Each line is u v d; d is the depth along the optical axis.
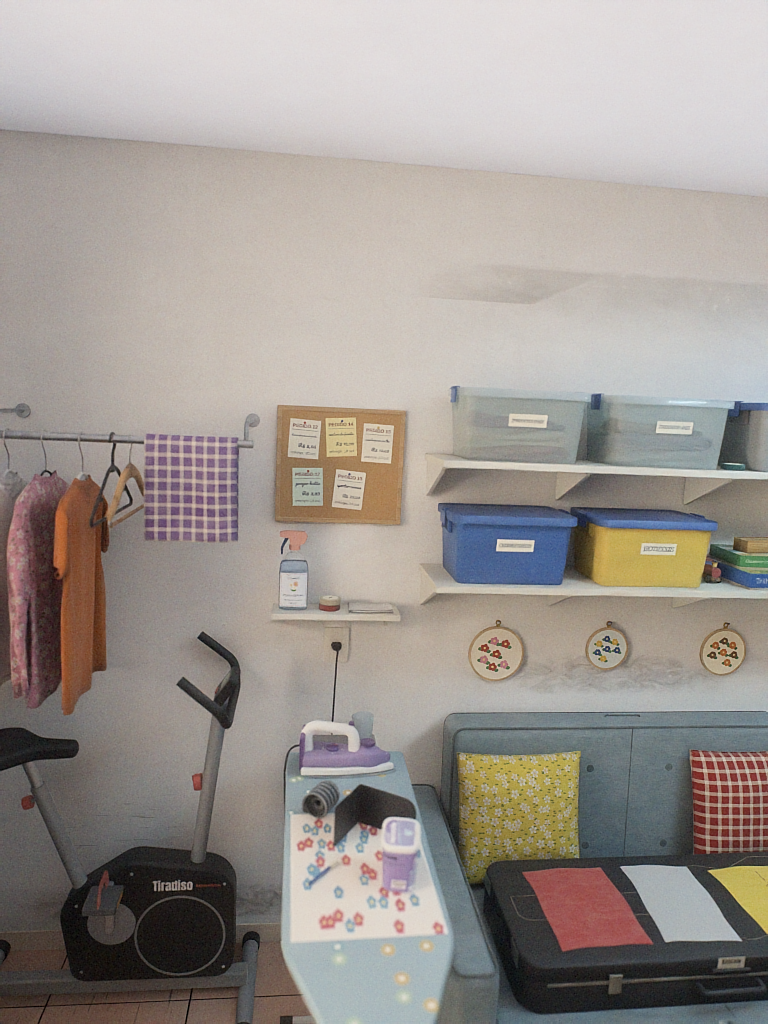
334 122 1.834
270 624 2.279
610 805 2.285
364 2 1.284
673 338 2.289
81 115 1.859
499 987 1.767
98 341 2.094
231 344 2.138
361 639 2.321
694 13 1.266
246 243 2.100
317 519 2.229
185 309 2.108
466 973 1.586
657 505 2.368
